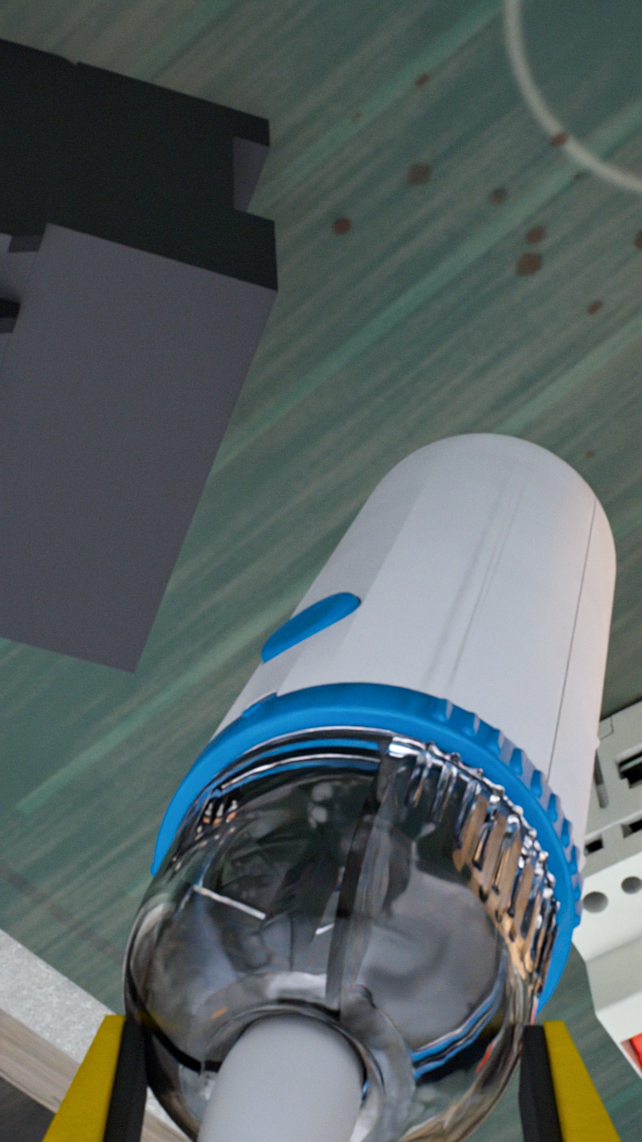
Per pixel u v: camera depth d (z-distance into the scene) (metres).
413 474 0.293
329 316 0.432
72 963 0.527
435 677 0.217
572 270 0.428
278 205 0.418
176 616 0.471
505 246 0.425
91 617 0.374
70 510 0.362
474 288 0.429
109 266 0.337
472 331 0.435
